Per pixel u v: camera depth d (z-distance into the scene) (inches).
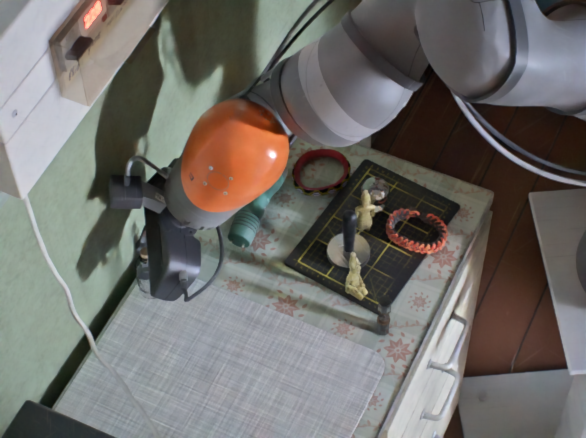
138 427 72.63
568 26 60.27
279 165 66.95
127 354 75.31
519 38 57.12
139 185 70.15
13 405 70.77
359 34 61.48
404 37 61.78
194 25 75.74
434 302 77.35
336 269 78.56
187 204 69.25
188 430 72.51
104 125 69.16
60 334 73.30
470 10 56.99
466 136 123.13
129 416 73.02
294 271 78.65
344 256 78.62
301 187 81.52
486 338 110.48
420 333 76.13
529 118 124.36
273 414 73.06
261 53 88.08
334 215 80.86
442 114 124.70
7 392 69.49
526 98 59.54
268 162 66.15
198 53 77.77
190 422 72.79
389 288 77.76
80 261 72.37
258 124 66.04
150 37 70.69
